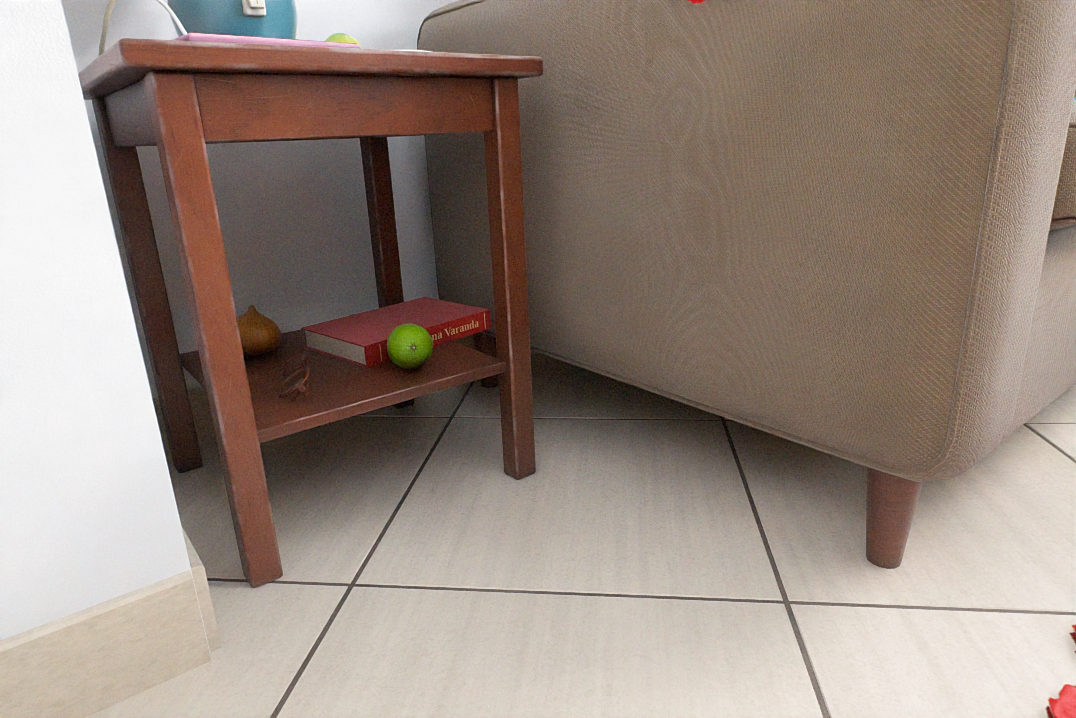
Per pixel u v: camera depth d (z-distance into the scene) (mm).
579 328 864
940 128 496
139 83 606
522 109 855
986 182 493
